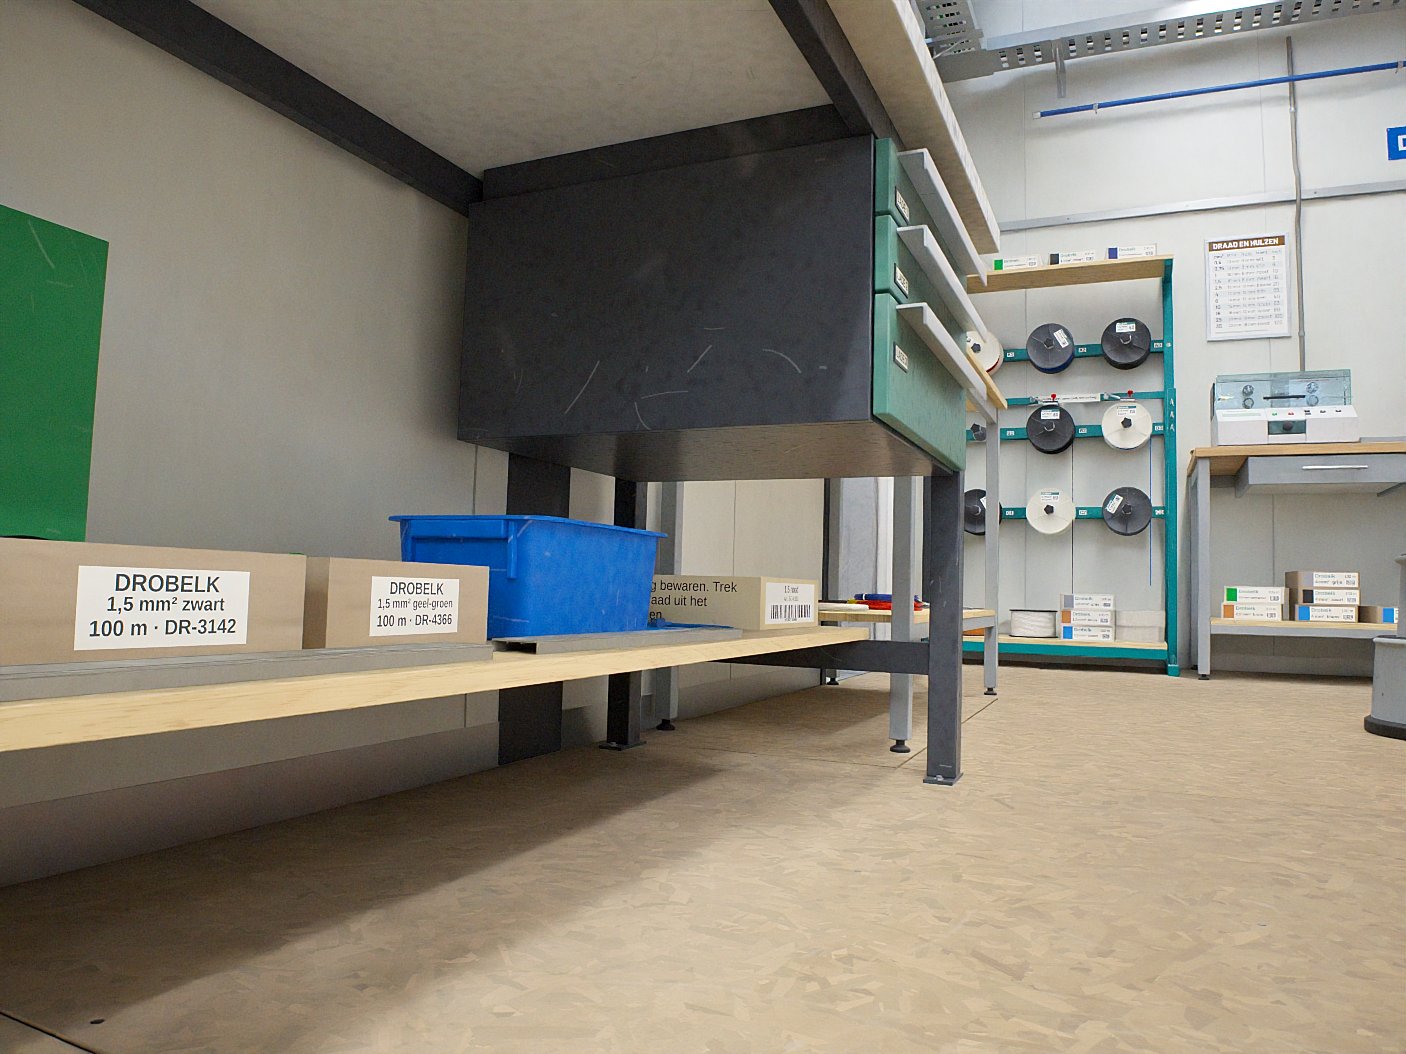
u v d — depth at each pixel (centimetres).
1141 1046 59.2
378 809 117.4
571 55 100.1
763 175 109.9
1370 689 315.8
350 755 120.0
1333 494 382.5
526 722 154.4
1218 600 397.7
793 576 273.5
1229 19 392.0
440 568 80.1
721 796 131.7
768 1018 62.8
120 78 91.6
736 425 109.2
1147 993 67.5
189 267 99.3
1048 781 147.5
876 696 265.9
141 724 42.3
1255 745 187.5
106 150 90.6
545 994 65.5
